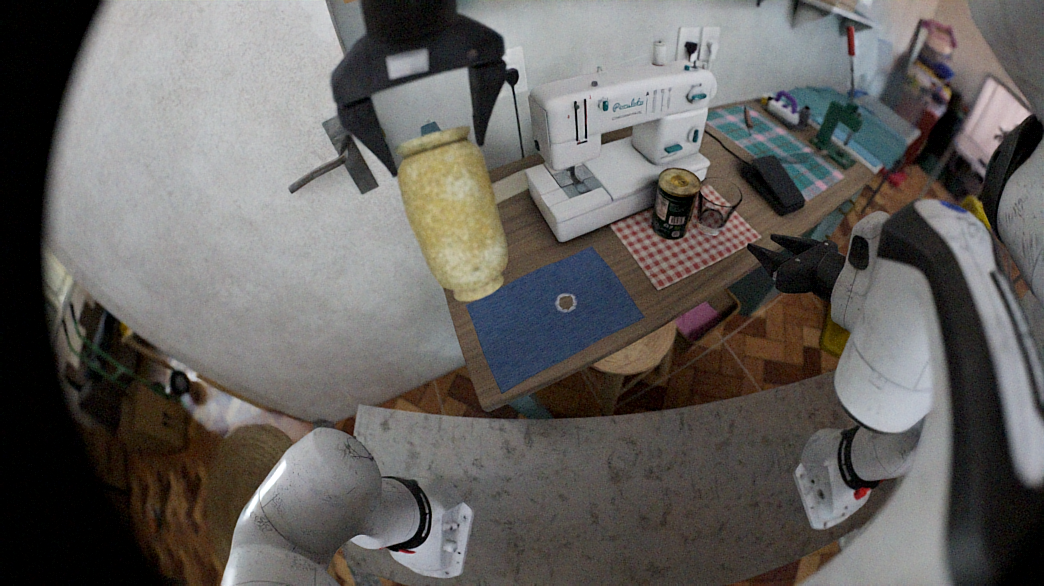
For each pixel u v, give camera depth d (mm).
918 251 110
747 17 826
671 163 655
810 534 341
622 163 656
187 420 752
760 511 398
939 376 63
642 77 493
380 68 140
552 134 478
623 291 559
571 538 402
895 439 260
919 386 115
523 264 604
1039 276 54
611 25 695
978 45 1062
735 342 1229
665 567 354
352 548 334
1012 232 83
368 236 591
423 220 217
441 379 1166
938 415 53
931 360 73
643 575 348
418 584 313
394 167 212
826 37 1054
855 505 309
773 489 421
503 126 782
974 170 1728
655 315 528
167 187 225
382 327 796
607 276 579
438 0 124
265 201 395
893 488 341
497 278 272
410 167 206
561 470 486
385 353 879
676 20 751
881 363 140
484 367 476
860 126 704
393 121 620
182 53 145
